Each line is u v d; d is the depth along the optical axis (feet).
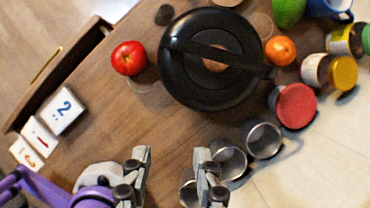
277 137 1.257
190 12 1.042
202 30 1.052
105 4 3.704
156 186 1.479
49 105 1.295
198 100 1.089
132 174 0.428
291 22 1.214
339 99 1.204
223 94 1.089
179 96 1.096
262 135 1.443
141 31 1.314
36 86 1.364
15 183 1.023
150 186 1.477
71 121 1.331
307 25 1.353
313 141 1.122
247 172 1.378
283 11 1.156
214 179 0.434
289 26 1.253
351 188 0.712
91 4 3.687
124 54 1.158
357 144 0.851
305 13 1.286
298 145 1.201
